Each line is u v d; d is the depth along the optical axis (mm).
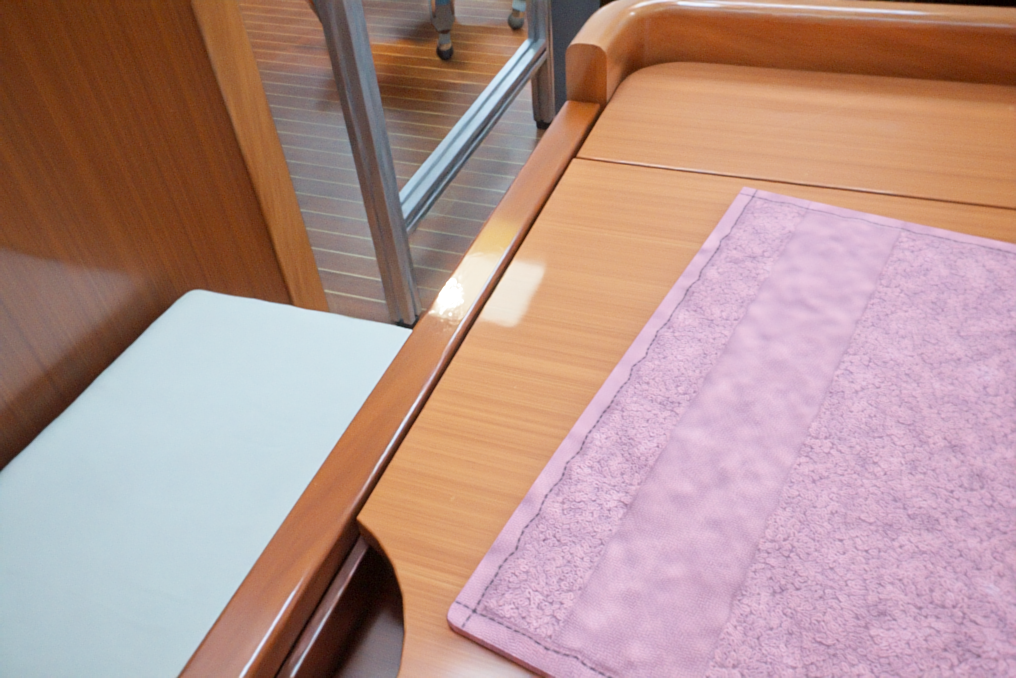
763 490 296
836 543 278
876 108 492
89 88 745
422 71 2288
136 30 782
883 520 284
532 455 319
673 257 403
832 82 519
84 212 765
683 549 280
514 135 2001
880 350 342
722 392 331
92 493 676
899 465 300
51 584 614
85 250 774
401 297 1452
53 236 739
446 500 307
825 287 373
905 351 341
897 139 466
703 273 386
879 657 250
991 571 268
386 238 1369
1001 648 250
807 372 336
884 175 441
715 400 328
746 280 380
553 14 1324
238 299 848
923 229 399
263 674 269
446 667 261
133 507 665
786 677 247
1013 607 259
